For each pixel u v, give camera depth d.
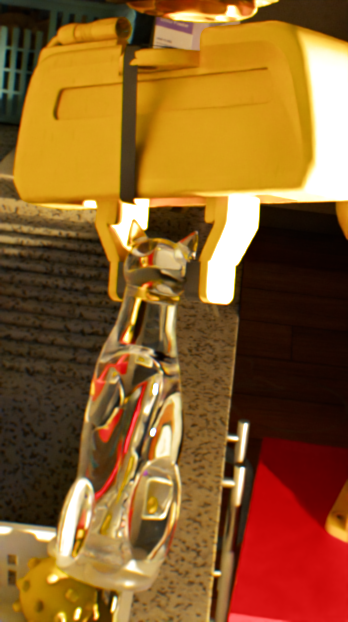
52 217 2.005
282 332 3.977
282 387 3.693
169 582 1.263
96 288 1.878
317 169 0.707
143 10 0.804
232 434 1.712
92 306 1.855
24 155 0.824
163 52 0.757
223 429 1.513
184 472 1.427
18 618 1.182
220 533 3.071
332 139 0.713
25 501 1.721
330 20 4.399
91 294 1.876
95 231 1.994
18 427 1.698
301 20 4.397
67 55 0.816
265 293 4.190
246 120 0.734
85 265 1.925
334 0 4.383
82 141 0.799
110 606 1.189
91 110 0.802
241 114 0.736
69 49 0.836
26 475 1.713
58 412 1.694
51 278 1.892
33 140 0.822
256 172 0.725
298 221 4.644
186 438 1.486
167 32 2.258
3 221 1.984
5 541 1.193
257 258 4.410
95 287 1.878
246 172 0.729
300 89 0.710
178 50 0.757
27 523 1.728
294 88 0.712
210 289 0.749
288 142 0.716
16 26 2.419
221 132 0.742
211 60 0.748
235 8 0.806
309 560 1.542
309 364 3.827
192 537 1.329
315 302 4.180
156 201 0.804
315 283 4.300
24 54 2.221
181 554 1.303
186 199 0.791
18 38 2.419
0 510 1.723
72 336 1.800
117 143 0.784
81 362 1.759
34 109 0.825
